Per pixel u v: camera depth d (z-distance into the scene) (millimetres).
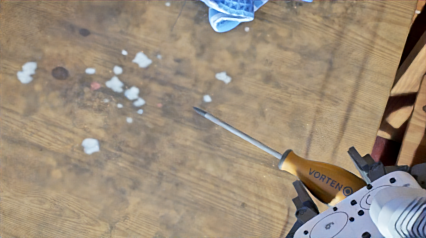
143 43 868
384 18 861
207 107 848
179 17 873
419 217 425
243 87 851
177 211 825
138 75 860
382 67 848
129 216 826
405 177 540
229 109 847
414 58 1183
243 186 827
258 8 870
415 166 571
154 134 845
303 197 603
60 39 874
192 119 846
